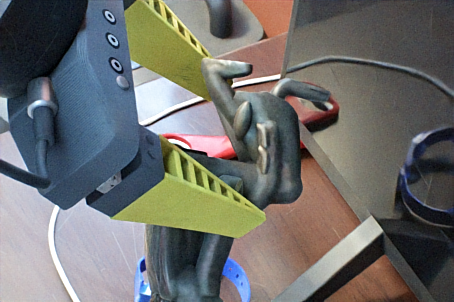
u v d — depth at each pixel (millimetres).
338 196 696
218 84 425
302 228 676
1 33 325
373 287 649
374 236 587
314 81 597
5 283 628
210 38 851
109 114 327
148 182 345
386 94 525
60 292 628
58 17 334
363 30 523
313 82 599
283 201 425
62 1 335
